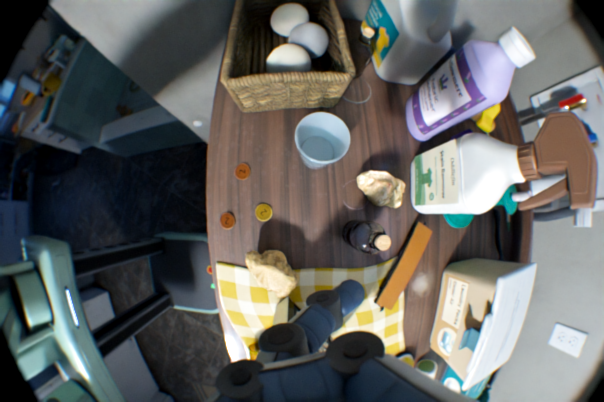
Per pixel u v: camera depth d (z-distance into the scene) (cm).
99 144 77.0
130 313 59.2
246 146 27.2
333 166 28.4
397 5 16.4
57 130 39.0
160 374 109.5
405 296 29.2
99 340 32.6
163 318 114.2
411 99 27.7
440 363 30.2
